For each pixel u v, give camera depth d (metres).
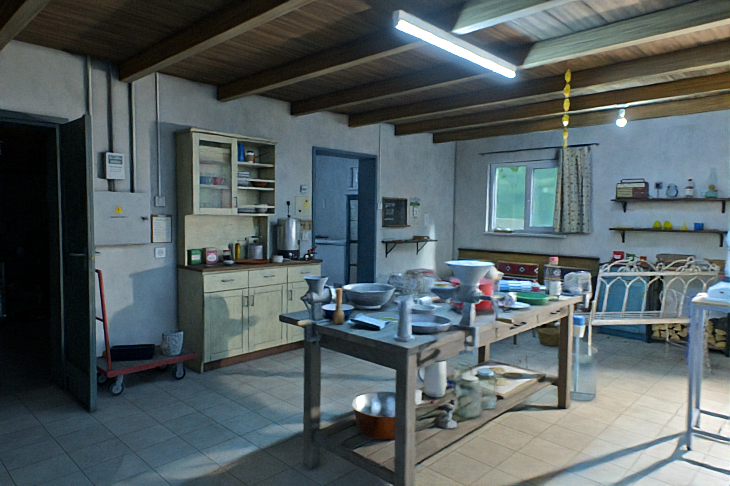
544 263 6.259
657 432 3.009
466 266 2.133
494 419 3.138
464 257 7.086
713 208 5.040
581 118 5.353
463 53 2.801
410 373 2.038
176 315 4.197
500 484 2.392
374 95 4.149
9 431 2.923
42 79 3.426
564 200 5.931
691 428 2.774
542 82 3.969
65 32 3.139
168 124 4.066
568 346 3.292
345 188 8.813
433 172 6.793
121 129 3.805
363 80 4.098
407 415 2.037
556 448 2.770
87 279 3.138
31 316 5.679
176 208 4.149
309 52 3.408
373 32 3.021
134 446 2.734
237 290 4.097
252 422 3.044
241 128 4.562
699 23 2.558
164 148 4.051
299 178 5.086
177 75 4.051
